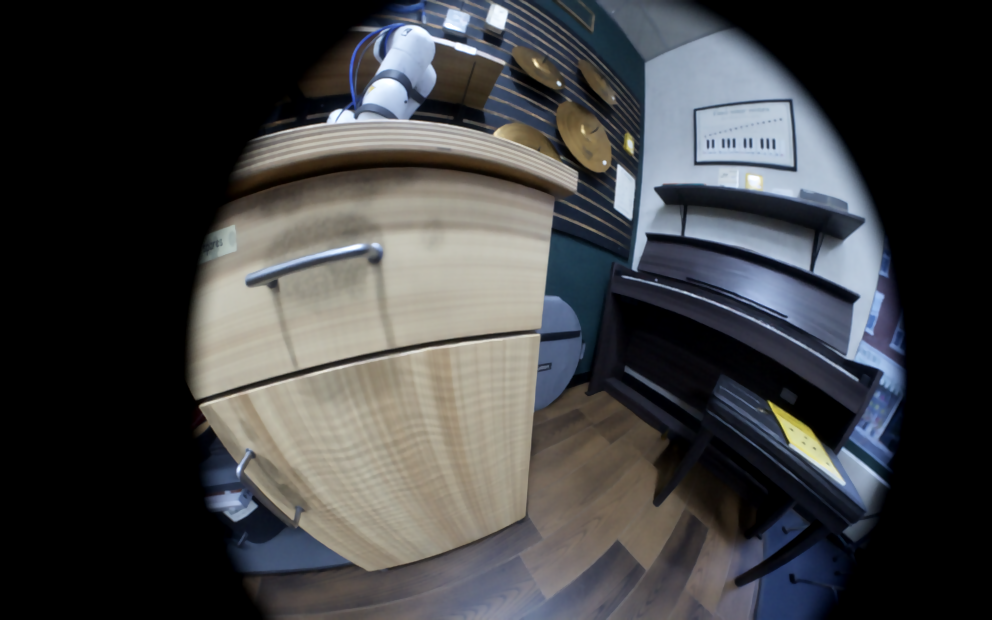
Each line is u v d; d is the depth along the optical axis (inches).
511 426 11.34
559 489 25.91
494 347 8.61
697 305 23.82
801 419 13.95
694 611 8.27
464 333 7.48
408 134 2.39
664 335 42.68
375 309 4.82
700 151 19.89
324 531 4.55
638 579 13.84
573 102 17.50
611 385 49.81
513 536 18.83
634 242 45.15
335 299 3.62
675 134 22.40
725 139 13.49
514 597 12.33
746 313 19.92
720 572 11.06
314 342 3.43
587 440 35.70
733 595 7.53
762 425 10.19
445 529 11.66
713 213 24.73
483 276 6.96
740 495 20.37
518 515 17.54
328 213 2.30
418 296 5.73
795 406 15.34
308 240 2.14
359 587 6.79
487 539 17.83
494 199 5.72
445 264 5.87
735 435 12.80
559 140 21.59
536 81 12.90
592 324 47.99
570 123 19.27
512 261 7.39
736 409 12.62
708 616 6.98
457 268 6.21
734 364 27.76
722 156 16.36
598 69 13.60
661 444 35.43
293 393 3.05
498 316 8.11
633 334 50.99
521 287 8.17
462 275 6.44
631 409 44.98
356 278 3.94
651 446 34.91
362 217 3.21
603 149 24.85
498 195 5.72
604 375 50.79
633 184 34.63
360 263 3.84
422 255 5.20
